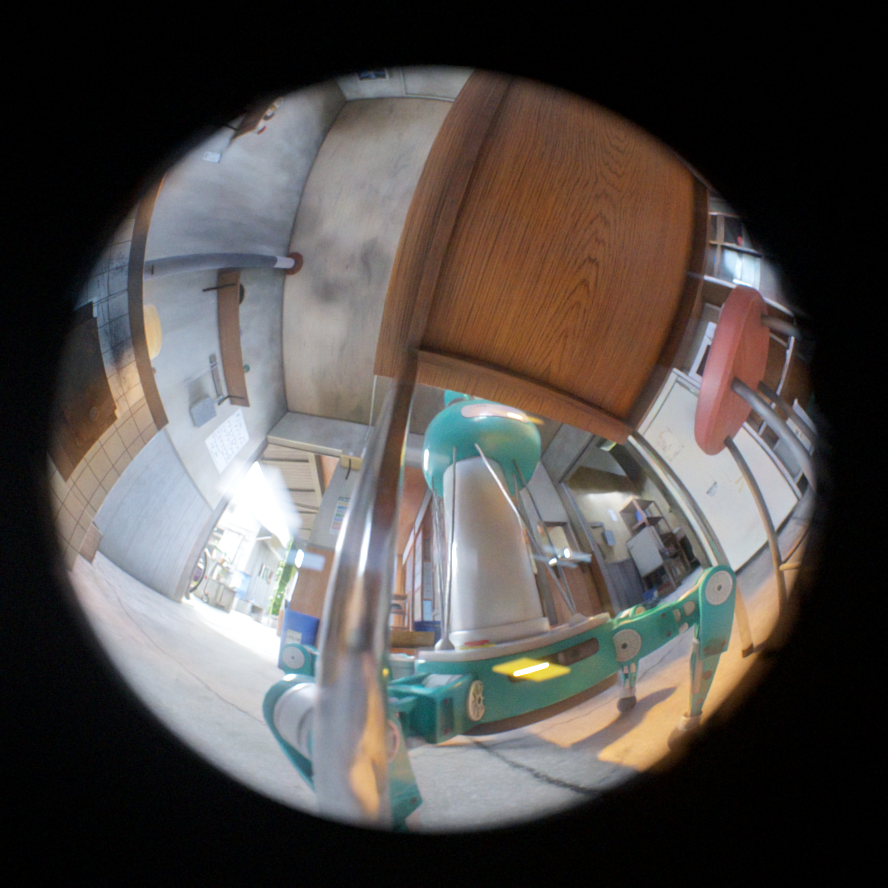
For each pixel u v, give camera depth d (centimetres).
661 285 19.8
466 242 23.1
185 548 79.4
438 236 19.9
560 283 26.1
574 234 19.2
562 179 11.6
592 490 278.5
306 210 96.5
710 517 41.5
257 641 91.1
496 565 31.8
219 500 128.9
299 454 297.4
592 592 145.7
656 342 29.1
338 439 231.2
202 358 86.1
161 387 55.7
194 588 87.9
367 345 201.7
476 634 23.8
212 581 168.0
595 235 18.1
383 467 10.6
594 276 23.8
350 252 137.6
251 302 114.9
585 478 299.3
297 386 225.1
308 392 231.5
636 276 20.9
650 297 22.8
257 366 158.5
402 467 11.8
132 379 17.3
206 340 83.9
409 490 330.6
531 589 29.0
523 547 36.0
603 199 11.8
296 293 156.1
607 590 135.5
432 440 55.3
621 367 34.9
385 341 34.0
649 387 35.6
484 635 23.1
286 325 176.6
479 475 48.1
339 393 235.3
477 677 12.5
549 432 275.5
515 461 54.7
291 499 355.9
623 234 15.7
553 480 266.7
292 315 170.7
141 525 41.0
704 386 11.3
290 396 232.7
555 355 35.0
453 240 23.0
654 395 34.1
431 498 280.3
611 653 11.7
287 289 151.1
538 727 16.4
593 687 9.2
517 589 28.2
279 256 116.5
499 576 30.2
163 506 63.4
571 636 15.1
